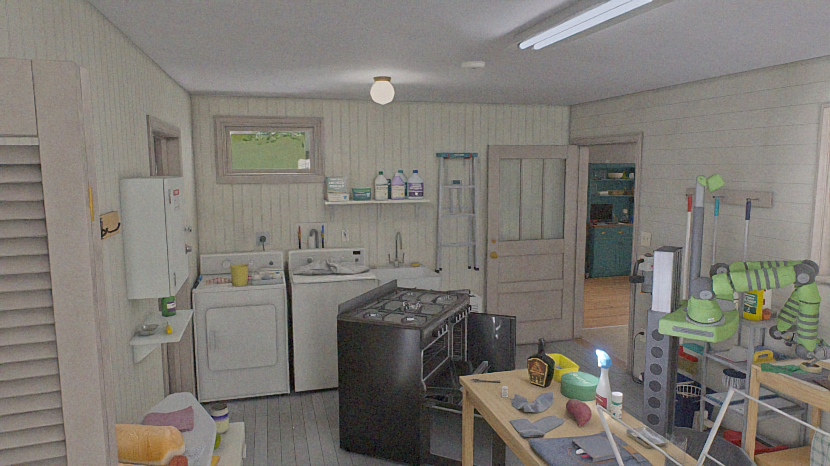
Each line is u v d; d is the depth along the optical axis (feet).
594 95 15.835
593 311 22.570
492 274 17.813
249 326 13.880
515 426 7.183
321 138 16.350
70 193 2.999
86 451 3.177
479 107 17.599
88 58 6.440
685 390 13.404
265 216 16.253
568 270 18.538
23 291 3.039
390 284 13.503
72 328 3.078
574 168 18.136
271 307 13.968
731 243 12.219
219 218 15.919
